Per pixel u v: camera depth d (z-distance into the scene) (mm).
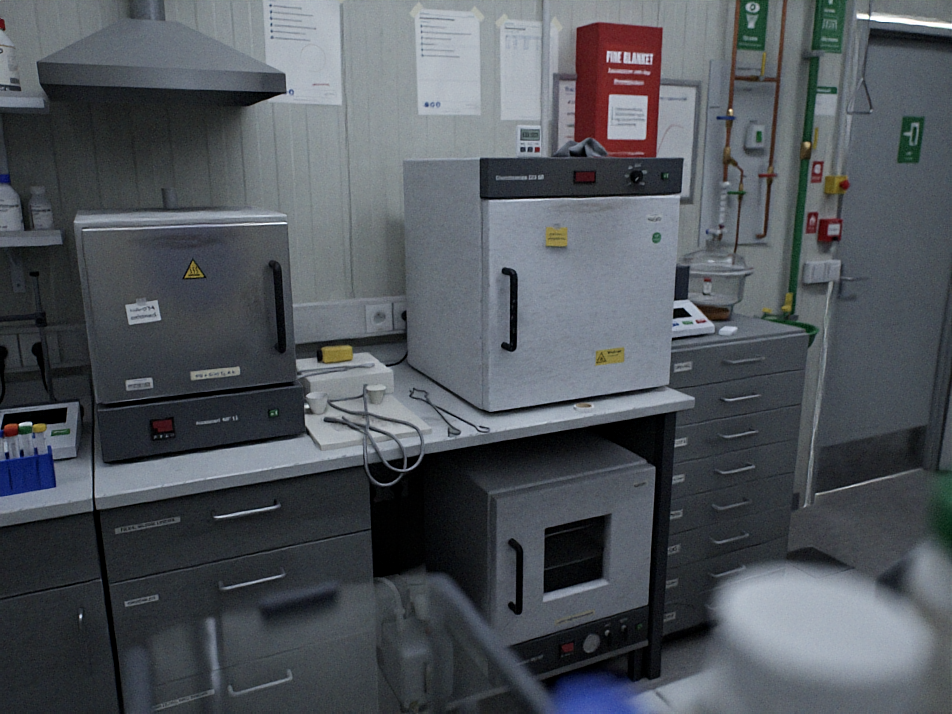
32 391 2037
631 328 2030
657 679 2339
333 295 2351
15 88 1762
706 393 2289
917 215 3500
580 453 2228
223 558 1632
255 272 1646
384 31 2245
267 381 1708
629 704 217
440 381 2151
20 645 1494
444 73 2349
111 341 1554
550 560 2174
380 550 2589
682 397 2073
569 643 2135
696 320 2342
